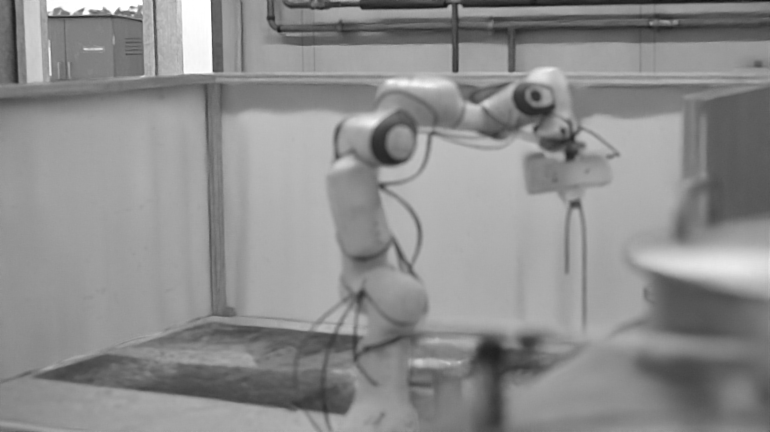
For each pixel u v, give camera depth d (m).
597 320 4.203
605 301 4.190
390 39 5.148
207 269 4.724
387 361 3.157
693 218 2.697
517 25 4.879
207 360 4.098
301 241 4.611
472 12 5.007
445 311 4.416
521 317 4.314
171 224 4.549
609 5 4.804
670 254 1.489
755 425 1.238
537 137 3.276
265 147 4.634
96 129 4.200
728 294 1.407
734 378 1.390
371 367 3.164
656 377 1.484
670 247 1.520
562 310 4.245
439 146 4.364
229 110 4.686
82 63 17.581
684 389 1.399
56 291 4.083
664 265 1.452
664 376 1.469
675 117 4.030
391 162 3.068
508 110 3.320
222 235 4.717
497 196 4.303
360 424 3.131
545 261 4.251
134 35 17.739
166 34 7.425
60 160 4.072
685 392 1.385
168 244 4.544
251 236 4.692
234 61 5.423
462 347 4.010
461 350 4.011
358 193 3.085
